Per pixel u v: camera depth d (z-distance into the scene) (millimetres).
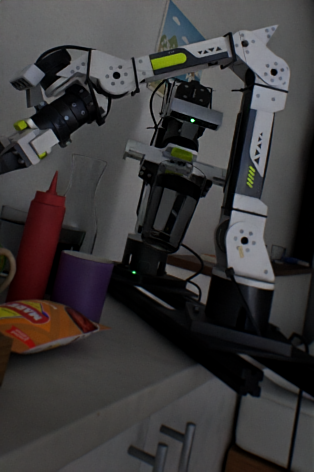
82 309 742
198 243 2160
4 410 444
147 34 1570
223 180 923
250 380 635
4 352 486
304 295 3293
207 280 1768
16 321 574
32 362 575
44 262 769
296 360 729
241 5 2292
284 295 2723
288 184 3573
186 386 689
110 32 1390
